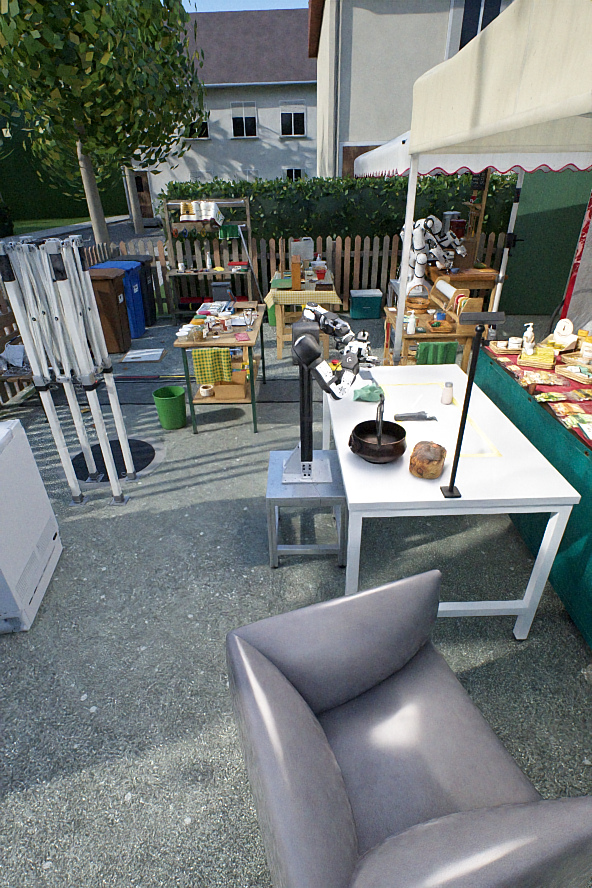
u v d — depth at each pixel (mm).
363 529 2724
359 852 960
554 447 2154
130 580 2416
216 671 1954
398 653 1352
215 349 3320
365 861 888
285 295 4949
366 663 1295
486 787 1137
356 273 6819
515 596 2264
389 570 2434
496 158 2972
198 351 3322
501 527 2710
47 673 1965
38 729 1763
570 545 2033
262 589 2341
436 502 1635
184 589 2354
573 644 2025
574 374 2484
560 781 1570
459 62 1776
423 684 1373
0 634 2143
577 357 2823
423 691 1350
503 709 1786
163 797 1557
